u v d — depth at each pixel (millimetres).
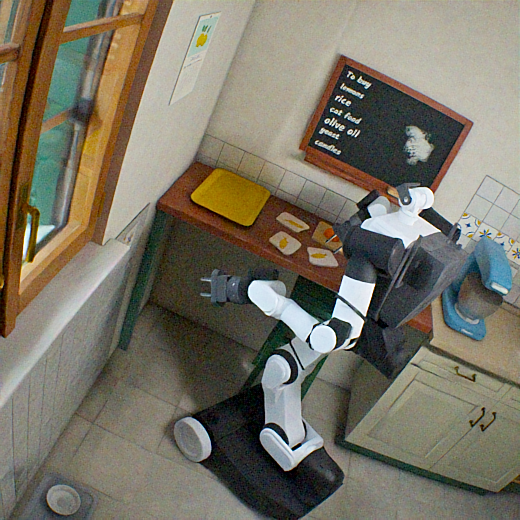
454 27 1818
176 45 1330
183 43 1378
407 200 1473
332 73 2044
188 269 2700
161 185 1963
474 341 2027
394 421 2266
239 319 2786
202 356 2684
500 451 2232
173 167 2020
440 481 2510
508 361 2002
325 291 2432
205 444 2052
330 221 2374
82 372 1957
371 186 2170
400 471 2493
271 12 1968
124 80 1164
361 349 1689
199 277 2709
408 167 2154
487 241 2076
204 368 2622
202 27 1455
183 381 2502
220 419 2126
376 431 2326
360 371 2700
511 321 2296
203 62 1688
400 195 1489
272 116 2198
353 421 2404
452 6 1776
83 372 1974
